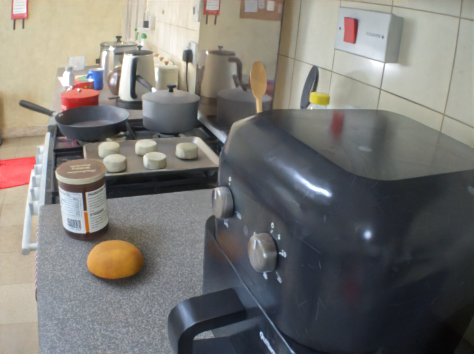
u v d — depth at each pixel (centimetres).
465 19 49.4
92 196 68.3
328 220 27.9
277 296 32.6
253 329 37.7
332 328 29.6
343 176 29.3
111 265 59.8
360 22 66.2
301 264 29.5
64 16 344.7
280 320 32.7
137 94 152.2
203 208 87.1
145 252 69.9
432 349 37.7
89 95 137.0
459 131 53.8
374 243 26.8
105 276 59.4
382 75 67.8
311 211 28.8
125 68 150.0
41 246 66.7
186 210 85.5
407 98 63.0
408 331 32.2
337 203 27.6
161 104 120.3
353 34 67.7
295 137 35.7
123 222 78.2
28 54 343.5
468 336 52.7
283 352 32.3
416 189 29.0
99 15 359.8
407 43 61.1
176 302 59.0
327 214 28.0
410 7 59.0
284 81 99.0
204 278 50.7
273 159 34.1
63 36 352.6
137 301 57.9
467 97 51.6
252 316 37.7
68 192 66.6
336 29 77.9
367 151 34.3
